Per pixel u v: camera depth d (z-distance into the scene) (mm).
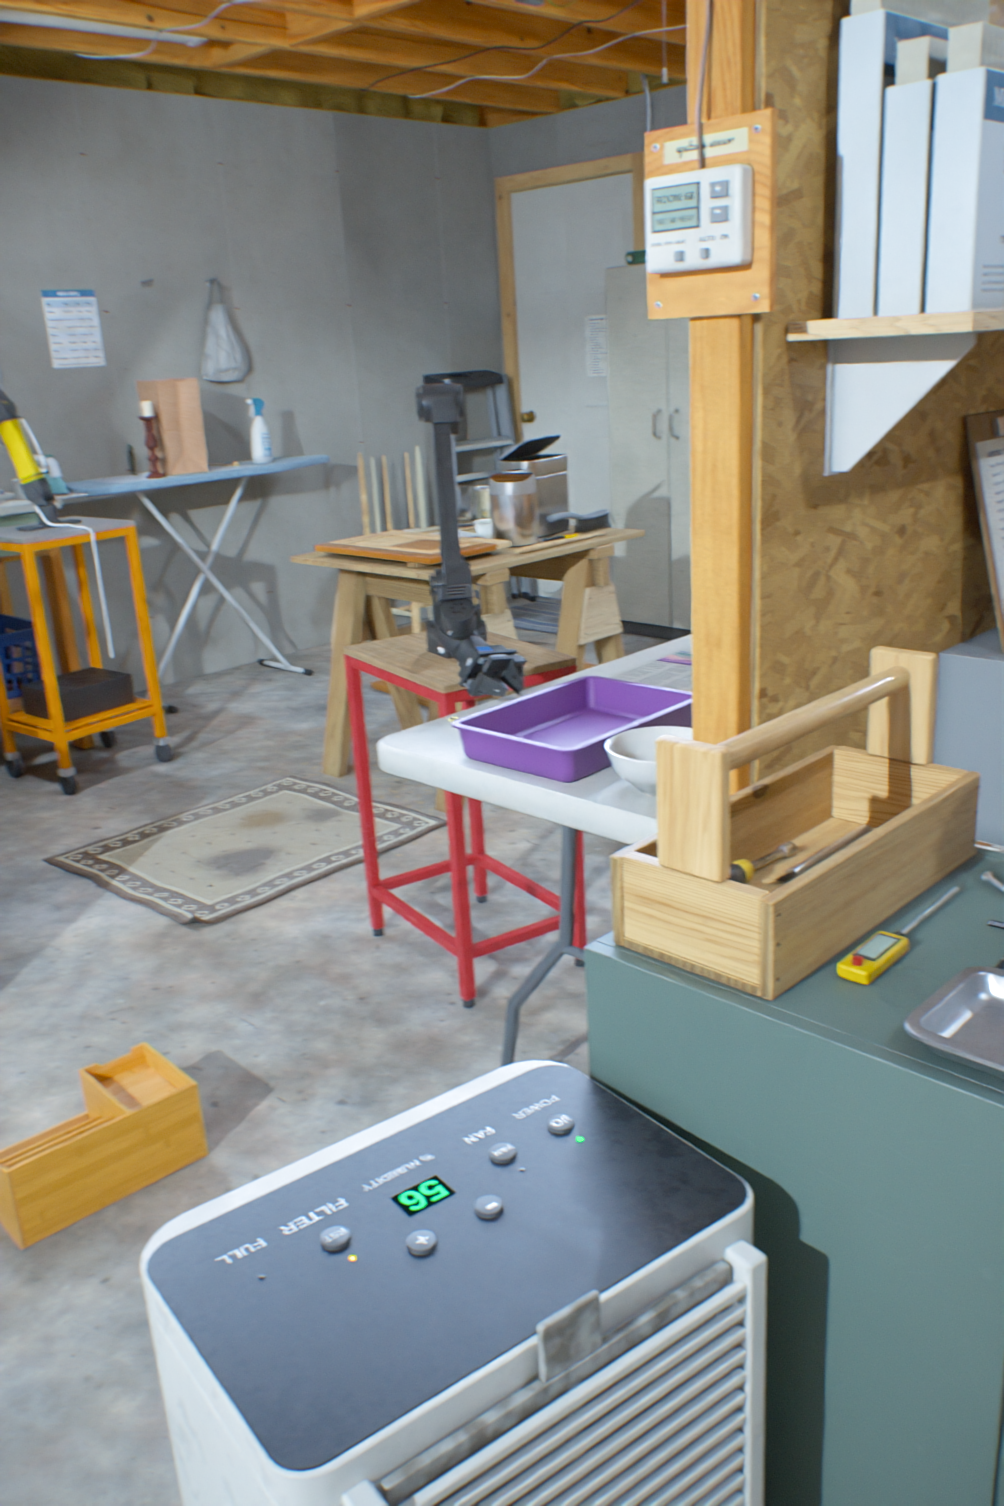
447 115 5954
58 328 4705
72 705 4030
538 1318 817
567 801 1639
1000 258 1220
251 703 4954
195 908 3105
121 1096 2147
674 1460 890
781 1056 935
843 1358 973
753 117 1169
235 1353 803
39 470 3952
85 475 4890
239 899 3141
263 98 5227
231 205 5131
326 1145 2160
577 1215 911
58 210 4625
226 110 5038
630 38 4897
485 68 4916
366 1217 922
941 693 1706
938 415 1570
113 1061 2201
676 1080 1022
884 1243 914
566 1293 837
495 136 6034
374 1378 777
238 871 3317
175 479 4692
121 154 4758
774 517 1341
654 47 5006
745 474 1308
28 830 3722
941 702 1709
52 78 4594
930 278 1212
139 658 5207
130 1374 1694
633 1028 1041
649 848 1056
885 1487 978
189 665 5388
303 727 4594
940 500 1617
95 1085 2115
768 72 1191
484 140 6042
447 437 2239
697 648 1397
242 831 3600
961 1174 850
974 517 1700
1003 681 1639
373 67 5016
